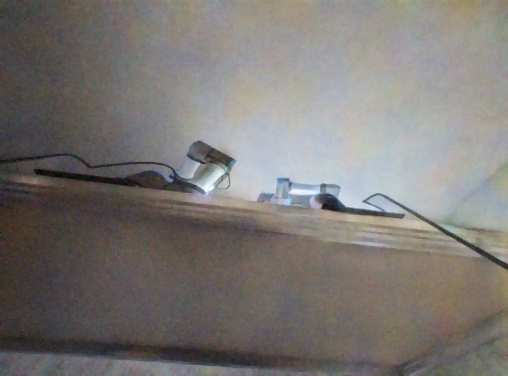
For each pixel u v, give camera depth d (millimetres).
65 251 352
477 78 1644
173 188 497
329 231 269
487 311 445
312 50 1557
